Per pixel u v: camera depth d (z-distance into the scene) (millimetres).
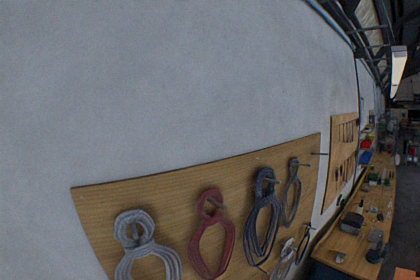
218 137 602
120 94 424
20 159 266
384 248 698
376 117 4104
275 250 866
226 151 625
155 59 468
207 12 548
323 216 1341
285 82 805
